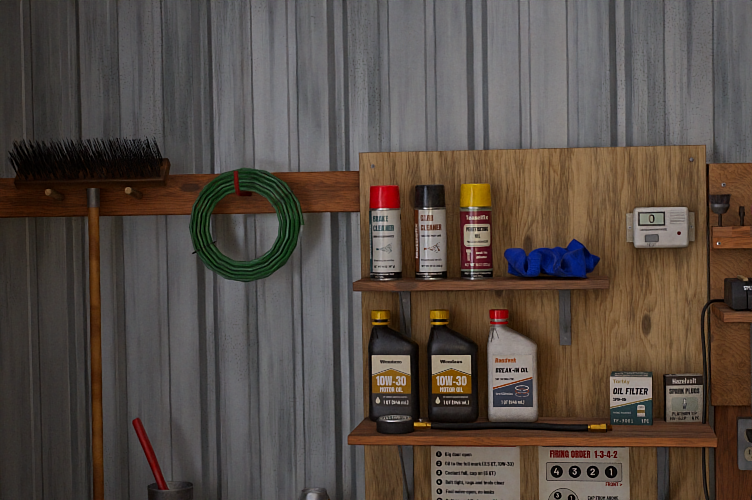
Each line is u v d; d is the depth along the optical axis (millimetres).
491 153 3050
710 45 3030
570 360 3043
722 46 3029
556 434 2831
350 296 3168
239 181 3084
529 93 3090
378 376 3018
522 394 2976
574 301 3037
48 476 3276
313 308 3173
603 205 3021
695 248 2997
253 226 3188
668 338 3012
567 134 3080
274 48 3163
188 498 3083
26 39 3246
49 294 3259
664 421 2968
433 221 2966
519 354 2974
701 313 2955
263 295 3188
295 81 3162
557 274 2940
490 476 3076
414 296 3085
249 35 3173
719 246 2946
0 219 3269
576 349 3040
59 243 3251
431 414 3006
